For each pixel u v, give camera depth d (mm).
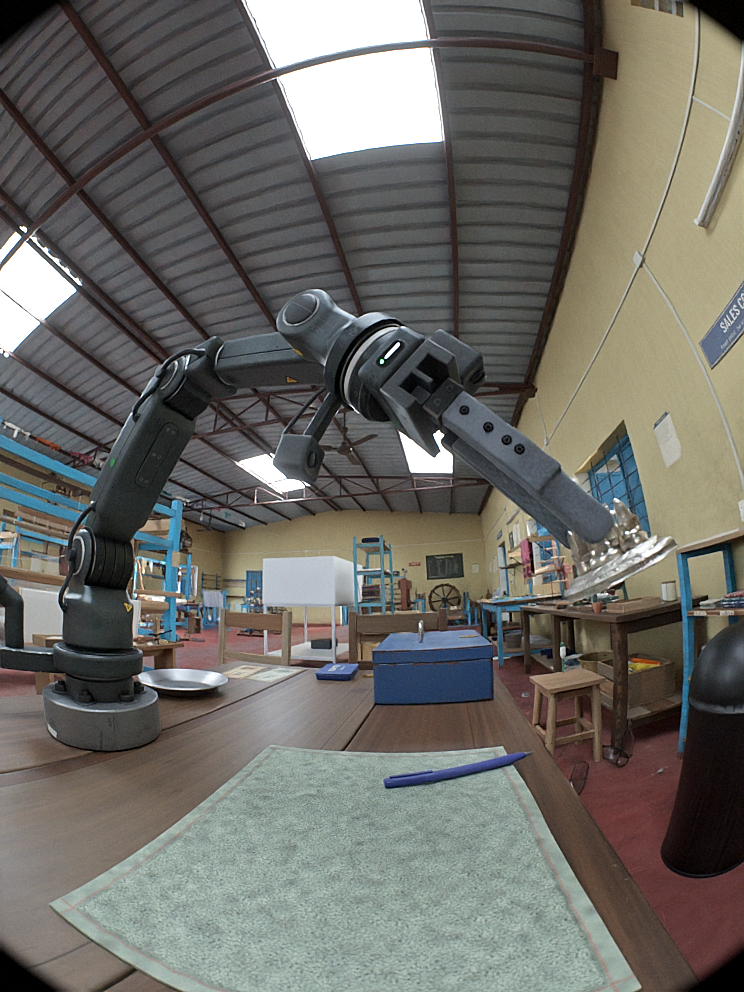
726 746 387
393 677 497
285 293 3212
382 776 251
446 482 8719
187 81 945
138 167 1544
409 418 179
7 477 1917
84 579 291
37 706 258
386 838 158
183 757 259
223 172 1789
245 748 307
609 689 1546
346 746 337
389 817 184
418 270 2802
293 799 207
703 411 1224
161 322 3507
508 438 154
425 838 155
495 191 1889
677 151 647
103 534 316
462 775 237
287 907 89
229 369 307
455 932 70
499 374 4237
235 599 12402
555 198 1807
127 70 658
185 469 7623
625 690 1240
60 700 224
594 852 104
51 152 1013
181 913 66
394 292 3106
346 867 128
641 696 1293
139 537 2592
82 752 203
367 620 1373
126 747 240
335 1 529
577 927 51
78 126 937
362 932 74
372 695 547
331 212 2244
